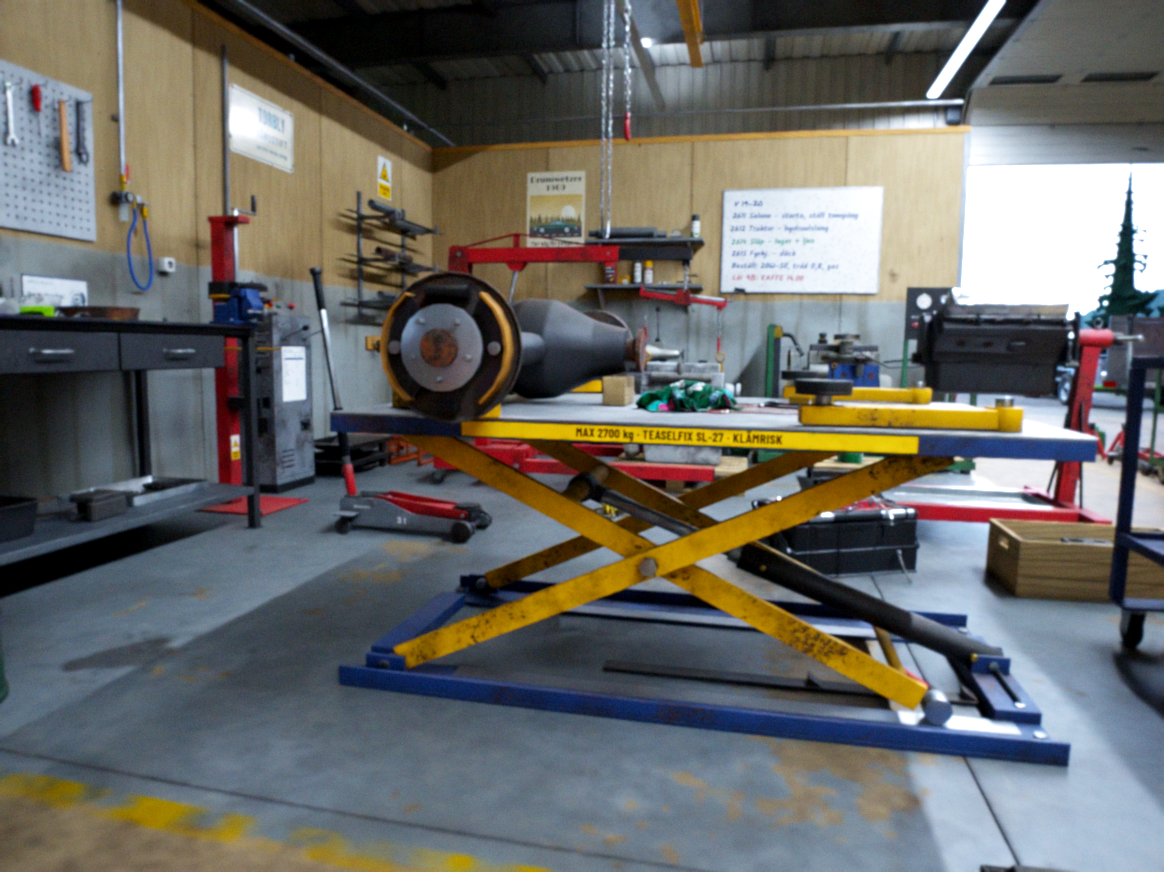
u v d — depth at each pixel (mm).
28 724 1610
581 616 2369
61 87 3052
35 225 2975
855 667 1693
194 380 3932
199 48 3841
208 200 3971
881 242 5951
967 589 2675
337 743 1577
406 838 1270
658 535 3428
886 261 5958
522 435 1598
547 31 9194
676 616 2339
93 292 3288
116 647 2047
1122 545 2129
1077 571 2528
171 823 1289
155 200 3612
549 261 4739
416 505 3359
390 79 11994
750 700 1774
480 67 11478
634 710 1692
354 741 1586
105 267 3345
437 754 1542
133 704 1721
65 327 2425
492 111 11895
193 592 2527
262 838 1258
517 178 6535
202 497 3155
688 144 6195
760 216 6120
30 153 2934
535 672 1950
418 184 6447
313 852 1227
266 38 10012
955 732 1548
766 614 1724
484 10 9335
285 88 4573
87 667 1912
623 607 2421
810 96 10854
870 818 1338
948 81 10434
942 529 3603
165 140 3653
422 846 1250
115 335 2603
